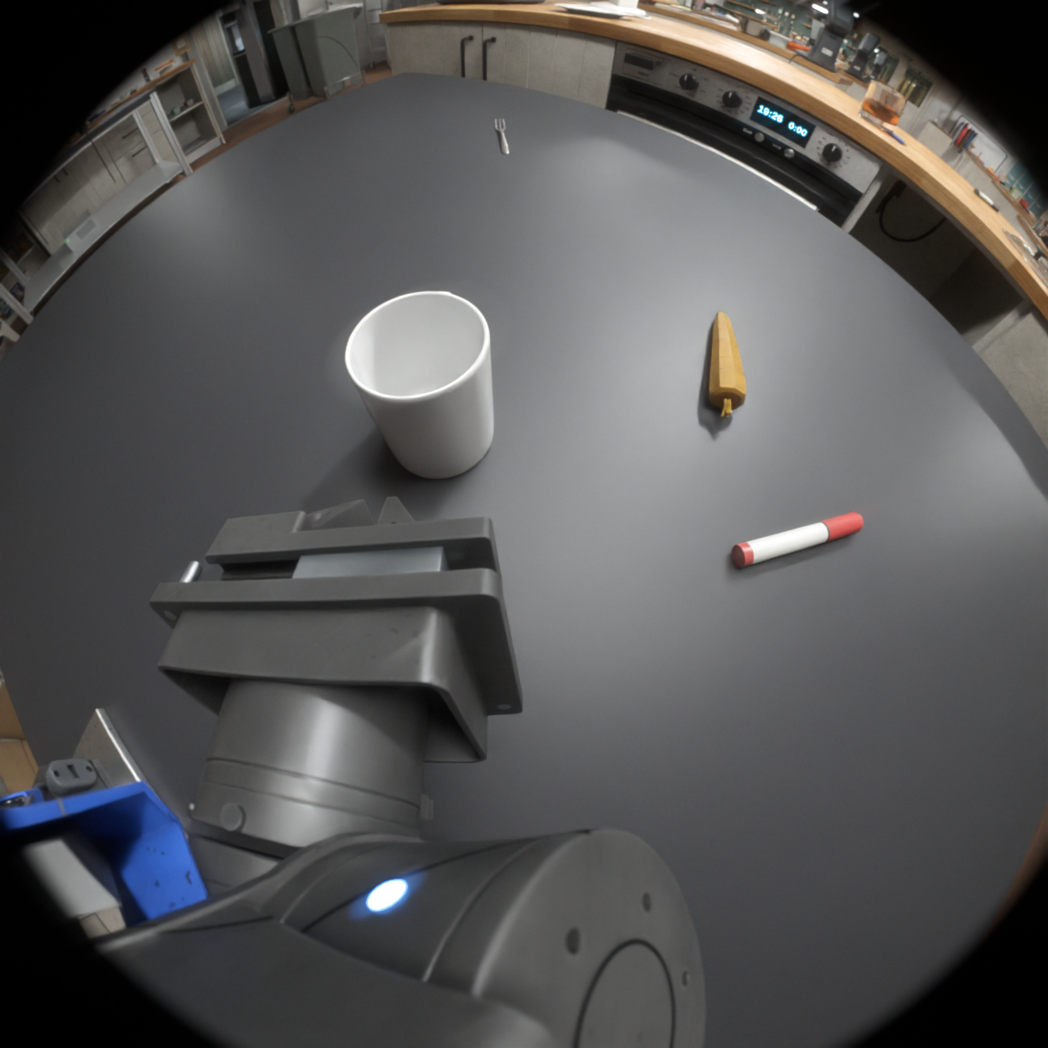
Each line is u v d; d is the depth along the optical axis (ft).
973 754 0.789
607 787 0.778
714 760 0.802
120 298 1.158
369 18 6.480
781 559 0.951
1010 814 0.695
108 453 0.930
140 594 0.817
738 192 1.515
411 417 0.691
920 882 0.658
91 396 0.994
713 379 1.019
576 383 1.061
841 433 1.088
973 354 1.385
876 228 2.657
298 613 0.288
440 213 1.283
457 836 0.728
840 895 0.675
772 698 0.848
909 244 2.503
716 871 0.717
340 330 1.085
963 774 0.769
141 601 0.812
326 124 1.654
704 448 1.028
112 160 3.956
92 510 0.870
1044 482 1.187
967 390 1.270
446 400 0.675
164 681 0.761
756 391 1.102
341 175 1.396
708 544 0.951
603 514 0.957
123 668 0.752
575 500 0.963
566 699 0.832
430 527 0.332
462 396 0.695
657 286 1.207
